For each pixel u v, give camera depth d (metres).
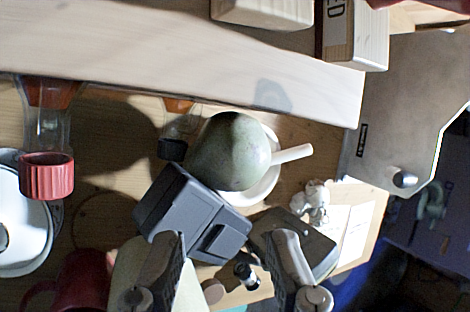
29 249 0.178
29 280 0.237
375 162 0.392
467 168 1.144
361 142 0.420
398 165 0.351
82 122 0.242
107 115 0.253
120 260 0.200
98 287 0.212
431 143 0.303
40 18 0.054
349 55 0.080
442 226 1.252
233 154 0.204
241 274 0.353
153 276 0.077
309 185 0.398
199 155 0.218
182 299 0.168
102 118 0.251
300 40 0.094
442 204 0.788
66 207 0.248
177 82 0.076
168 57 0.073
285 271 0.080
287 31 0.078
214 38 0.078
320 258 0.268
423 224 1.368
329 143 0.421
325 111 0.108
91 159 0.253
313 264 0.264
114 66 0.066
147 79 0.072
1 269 0.172
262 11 0.061
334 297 2.310
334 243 0.280
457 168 1.200
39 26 0.054
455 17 0.418
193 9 0.073
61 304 0.180
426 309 2.907
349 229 0.510
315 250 0.281
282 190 0.389
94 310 0.260
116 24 0.064
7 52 0.051
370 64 0.086
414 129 0.329
